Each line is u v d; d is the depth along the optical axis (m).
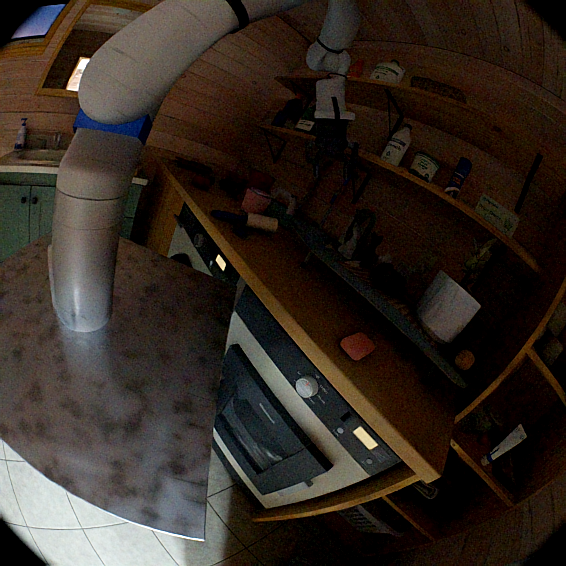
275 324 0.572
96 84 0.078
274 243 0.765
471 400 0.403
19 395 0.088
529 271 0.412
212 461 0.809
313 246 0.645
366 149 1.012
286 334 0.548
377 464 0.362
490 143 0.519
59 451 0.086
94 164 0.134
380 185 0.977
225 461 0.786
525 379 0.482
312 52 0.330
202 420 0.215
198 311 0.367
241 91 1.313
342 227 1.124
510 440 0.296
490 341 0.586
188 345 0.298
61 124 0.660
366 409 0.328
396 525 0.538
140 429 0.165
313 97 1.212
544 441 0.258
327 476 0.447
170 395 0.220
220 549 0.416
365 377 0.379
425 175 0.683
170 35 0.082
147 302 0.318
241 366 0.618
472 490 0.421
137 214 1.483
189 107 1.196
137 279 0.345
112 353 0.216
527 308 0.405
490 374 0.406
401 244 0.921
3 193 0.382
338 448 0.436
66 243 0.149
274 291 0.491
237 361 0.630
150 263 0.399
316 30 0.984
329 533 0.617
